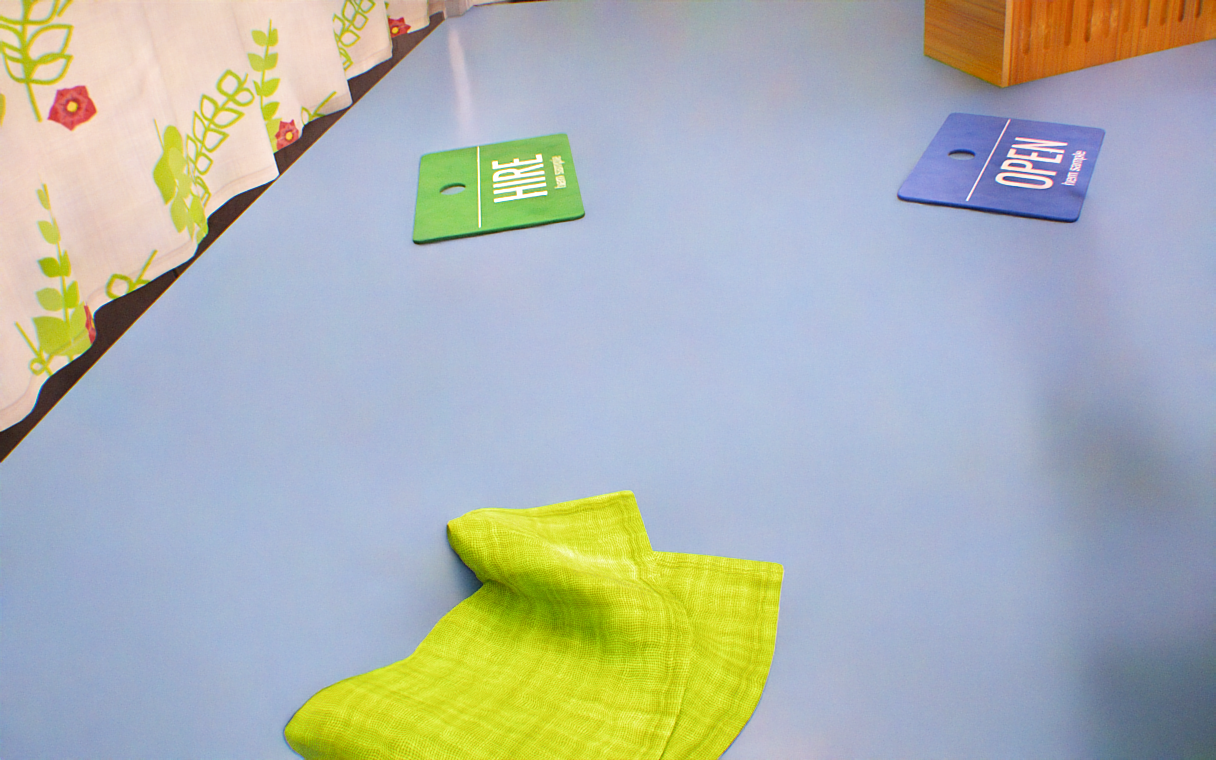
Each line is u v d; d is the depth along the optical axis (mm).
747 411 492
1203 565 379
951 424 466
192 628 414
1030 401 473
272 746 362
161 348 604
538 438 493
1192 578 374
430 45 1050
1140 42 823
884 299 558
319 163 815
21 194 558
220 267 684
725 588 400
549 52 982
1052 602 375
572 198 697
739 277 594
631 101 846
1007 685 348
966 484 433
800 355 524
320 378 557
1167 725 325
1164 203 615
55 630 421
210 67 736
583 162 753
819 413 484
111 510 483
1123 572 382
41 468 518
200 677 392
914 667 360
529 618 396
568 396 518
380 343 579
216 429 529
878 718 345
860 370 508
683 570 411
